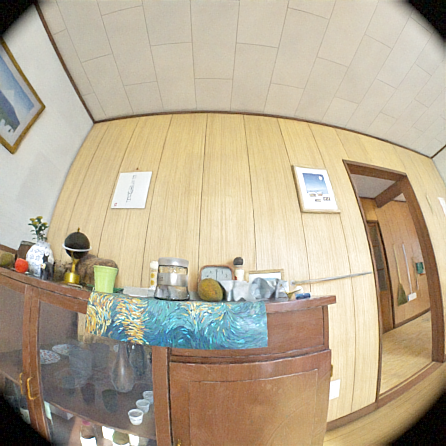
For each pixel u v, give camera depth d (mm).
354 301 887
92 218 1044
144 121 1425
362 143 1469
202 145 1308
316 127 1488
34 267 604
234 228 1057
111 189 1135
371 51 760
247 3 650
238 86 1248
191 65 1071
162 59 1002
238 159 1264
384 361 1109
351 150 1403
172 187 1152
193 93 1306
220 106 1437
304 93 1249
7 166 609
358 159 1363
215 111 1472
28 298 403
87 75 987
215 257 986
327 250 1018
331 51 863
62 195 1105
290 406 329
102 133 1372
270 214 1101
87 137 1357
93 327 379
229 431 296
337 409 599
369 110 1259
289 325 455
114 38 779
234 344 390
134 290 517
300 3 601
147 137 1338
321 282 939
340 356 752
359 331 807
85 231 1005
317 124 1511
